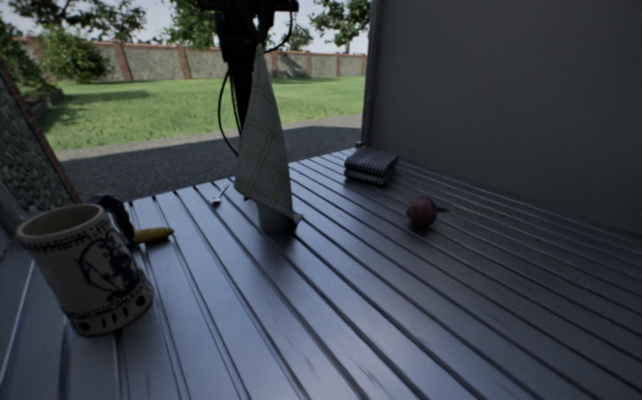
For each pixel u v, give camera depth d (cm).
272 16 45.5
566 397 30.5
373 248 55.1
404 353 34.7
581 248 55.7
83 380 31.0
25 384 30.5
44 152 182.4
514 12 65.8
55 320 38.0
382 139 112.2
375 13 92.9
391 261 51.9
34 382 30.7
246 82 69.1
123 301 36.3
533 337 37.2
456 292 44.2
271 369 32.6
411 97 95.3
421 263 50.5
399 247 54.7
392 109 103.4
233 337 36.2
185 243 54.4
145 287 40.2
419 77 90.6
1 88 152.1
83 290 32.8
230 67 64.9
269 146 47.7
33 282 45.8
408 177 88.7
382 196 75.6
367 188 80.2
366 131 114.8
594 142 62.0
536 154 71.5
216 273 47.0
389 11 91.6
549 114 66.7
